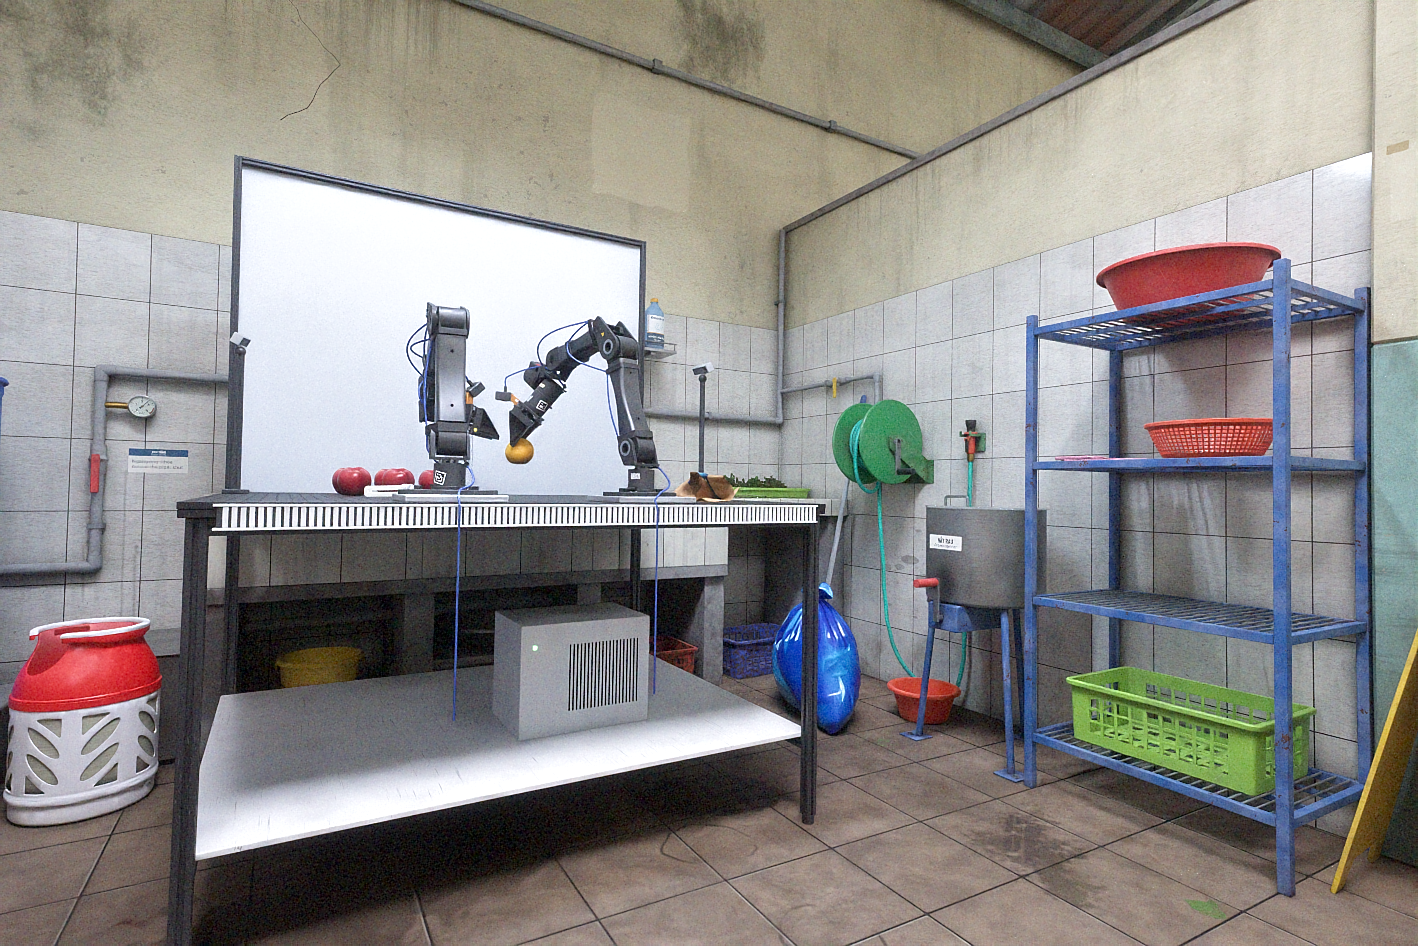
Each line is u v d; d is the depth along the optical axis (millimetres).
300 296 2295
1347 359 1885
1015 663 2697
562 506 1497
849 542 3505
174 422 2651
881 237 3383
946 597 2350
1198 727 2162
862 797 2036
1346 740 1869
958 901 1536
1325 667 1908
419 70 3097
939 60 4698
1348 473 1877
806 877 1615
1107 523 2411
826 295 3720
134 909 1471
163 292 2640
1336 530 1895
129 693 1904
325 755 1685
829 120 4231
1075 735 2086
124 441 2579
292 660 2596
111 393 2563
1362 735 1815
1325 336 1926
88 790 1838
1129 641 2340
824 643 2604
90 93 2555
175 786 1201
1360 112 1887
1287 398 1614
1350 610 1867
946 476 3000
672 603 3392
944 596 2357
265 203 2251
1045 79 5245
